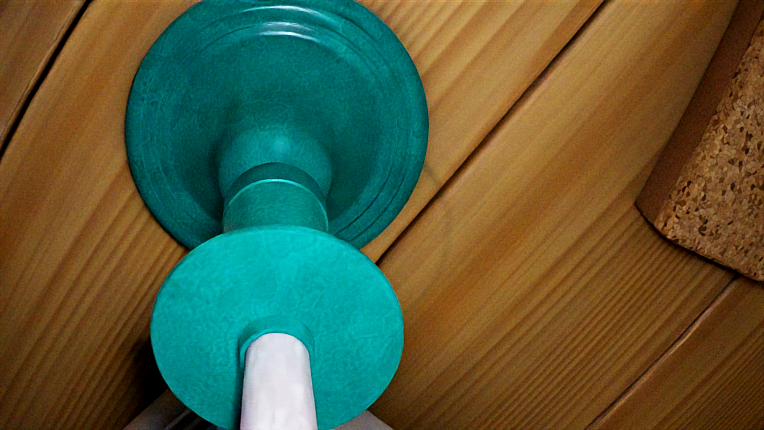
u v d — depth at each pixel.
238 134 0.202
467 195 0.266
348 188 0.240
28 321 0.263
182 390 0.140
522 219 0.274
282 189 0.172
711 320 0.313
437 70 0.243
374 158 0.242
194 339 0.135
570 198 0.273
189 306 0.132
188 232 0.247
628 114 0.260
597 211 0.277
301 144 0.201
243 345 0.132
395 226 0.267
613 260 0.288
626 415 0.331
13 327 0.263
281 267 0.131
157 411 0.263
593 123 0.260
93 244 0.253
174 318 0.132
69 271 0.256
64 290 0.259
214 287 0.131
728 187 0.247
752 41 0.232
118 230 0.252
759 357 0.330
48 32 0.217
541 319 0.296
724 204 0.250
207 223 0.246
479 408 0.313
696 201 0.247
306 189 0.177
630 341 0.309
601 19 0.243
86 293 0.261
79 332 0.268
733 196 0.249
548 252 0.282
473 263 0.279
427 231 0.270
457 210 0.268
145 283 0.263
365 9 0.223
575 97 0.255
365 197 0.250
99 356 0.274
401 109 0.238
